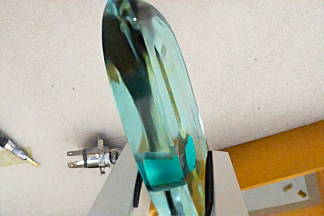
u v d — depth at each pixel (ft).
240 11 1.275
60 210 1.850
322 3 1.227
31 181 1.774
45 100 1.537
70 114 1.558
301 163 1.321
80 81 1.476
